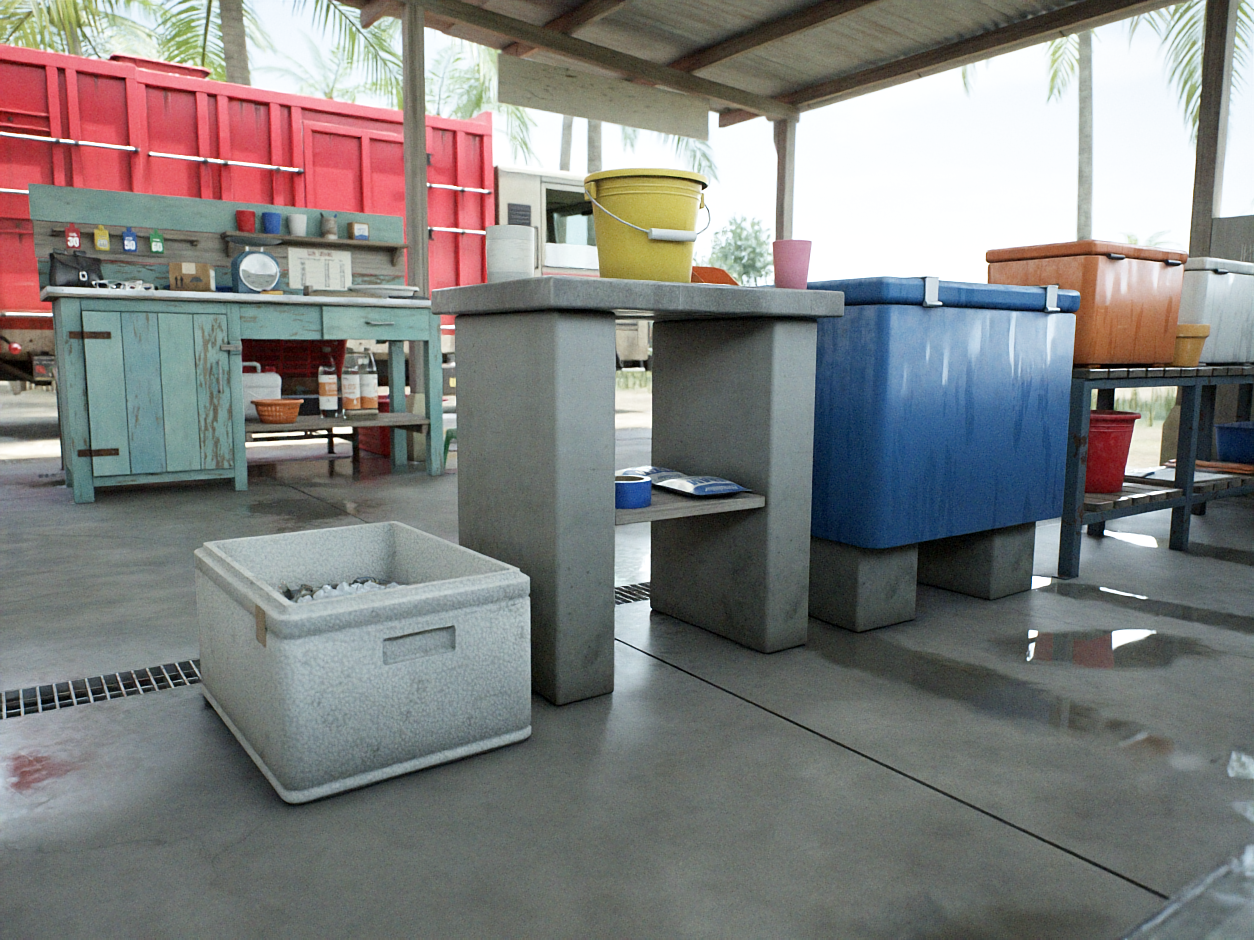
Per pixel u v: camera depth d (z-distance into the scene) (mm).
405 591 1287
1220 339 3000
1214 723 1511
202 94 6125
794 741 1432
